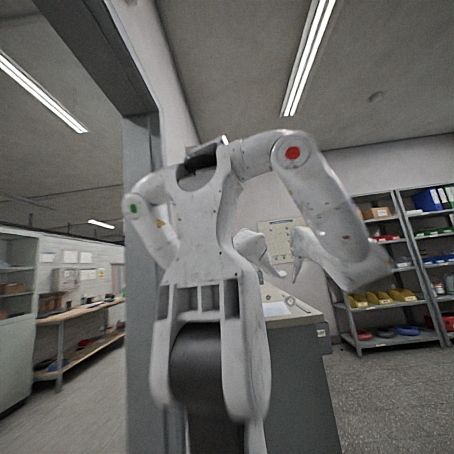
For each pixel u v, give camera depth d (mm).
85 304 3575
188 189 497
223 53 1574
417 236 2508
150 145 960
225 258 396
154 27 1118
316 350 814
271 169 485
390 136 3091
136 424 719
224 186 451
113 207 7025
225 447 334
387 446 1212
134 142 973
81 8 586
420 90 2227
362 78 1972
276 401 784
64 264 3378
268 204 3117
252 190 3182
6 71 1805
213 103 2041
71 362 2673
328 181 374
